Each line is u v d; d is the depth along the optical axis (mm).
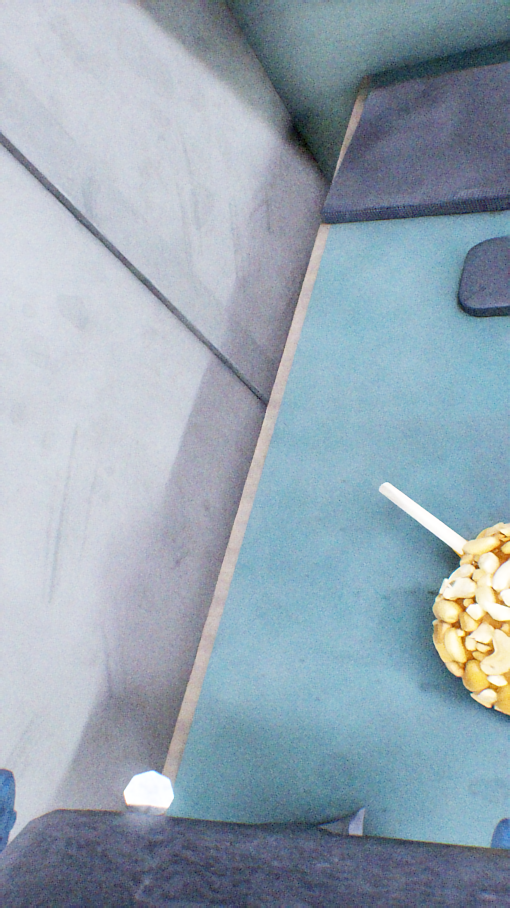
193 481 578
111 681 498
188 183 573
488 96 549
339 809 360
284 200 706
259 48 656
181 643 565
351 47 637
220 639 432
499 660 282
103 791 491
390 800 352
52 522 453
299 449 477
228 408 621
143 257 514
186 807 391
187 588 571
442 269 502
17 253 430
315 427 480
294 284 723
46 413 449
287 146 711
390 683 379
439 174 530
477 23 595
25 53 435
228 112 622
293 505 457
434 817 341
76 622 470
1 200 420
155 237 525
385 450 450
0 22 420
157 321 540
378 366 484
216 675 422
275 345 690
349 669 392
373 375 482
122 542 507
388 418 460
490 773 341
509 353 447
